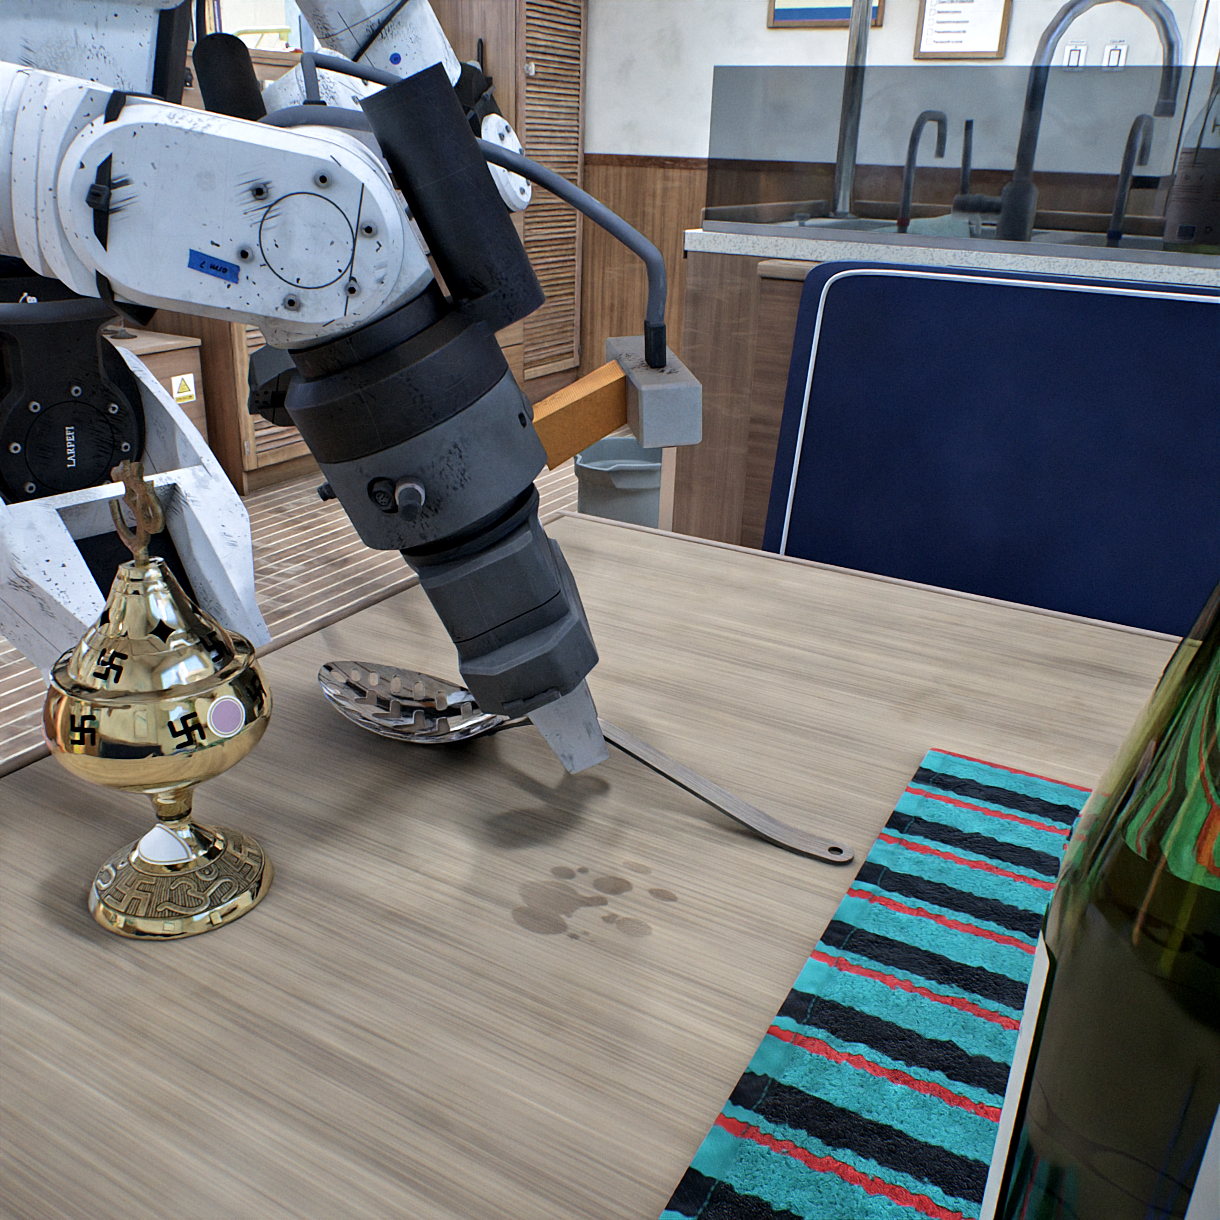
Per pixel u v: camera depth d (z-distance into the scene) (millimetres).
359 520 466
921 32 3862
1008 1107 246
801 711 634
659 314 457
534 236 4458
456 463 443
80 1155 346
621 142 4537
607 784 555
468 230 434
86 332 741
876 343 1271
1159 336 1136
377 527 460
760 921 461
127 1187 336
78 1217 326
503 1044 394
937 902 469
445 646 699
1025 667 698
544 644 465
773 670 682
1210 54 4465
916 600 797
